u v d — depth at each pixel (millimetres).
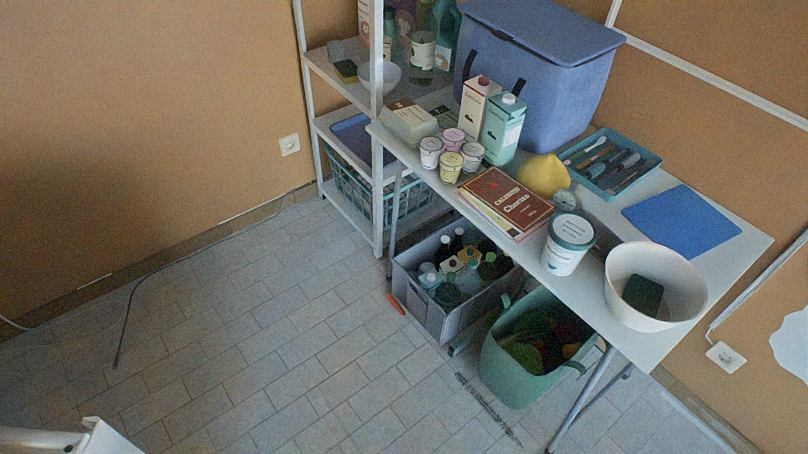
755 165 1071
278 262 1889
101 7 1201
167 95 1453
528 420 1515
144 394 1509
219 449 1411
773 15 919
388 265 1775
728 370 1370
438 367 1623
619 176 1201
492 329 1481
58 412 1457
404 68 1586
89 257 1626
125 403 1487
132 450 784
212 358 1604
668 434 1504
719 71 1043
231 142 1708
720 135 1103
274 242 1956
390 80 1493
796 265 1096
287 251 1928
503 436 1478
